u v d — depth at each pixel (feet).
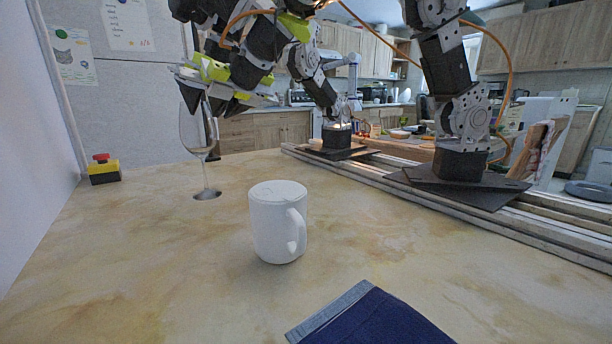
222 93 1.364
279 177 2.333
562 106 7.132
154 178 2.338
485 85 12.948
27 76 1.635
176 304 0.919
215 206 1.733
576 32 9.453
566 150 9.690
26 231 1.219
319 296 0.950
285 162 2.854
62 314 0.881
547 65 10.259
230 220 1.536
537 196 1.556
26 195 1.293
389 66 15.002
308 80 2.107
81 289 0.995
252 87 1.378
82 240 1.336
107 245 1.289
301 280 1.033
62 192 1.800
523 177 5.738
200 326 0.830
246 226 1.464
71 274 1.080
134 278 1.053
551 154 7.615
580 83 10.262
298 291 0.975
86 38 2.864
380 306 0.851
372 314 0.832
